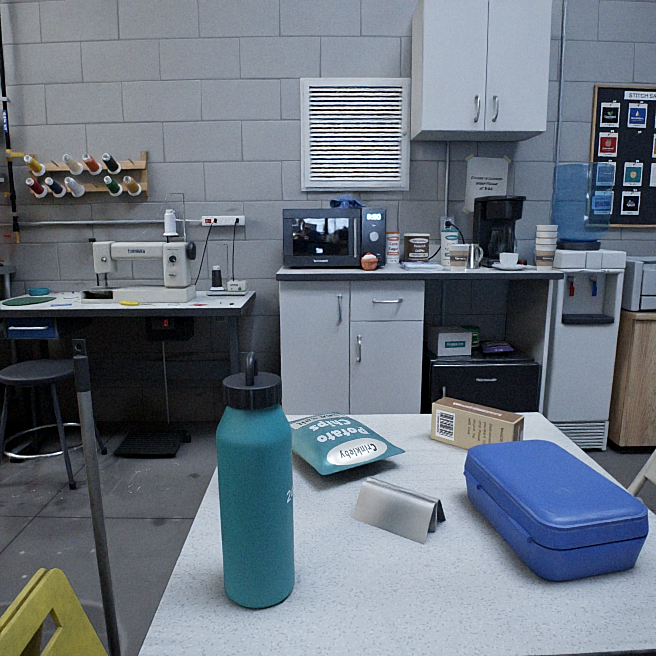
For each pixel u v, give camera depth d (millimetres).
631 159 2699
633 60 2616
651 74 2627
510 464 648
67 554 1761
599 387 2456
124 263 2799
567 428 2499
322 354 2284
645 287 2357
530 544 547
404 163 2686
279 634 474
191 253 2404
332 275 2193
